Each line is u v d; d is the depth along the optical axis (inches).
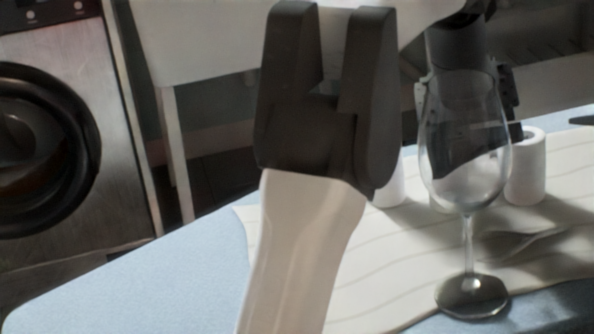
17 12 84.06
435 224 40.95
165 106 92.00
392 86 26.67
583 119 45.50
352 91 25.89
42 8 84.41
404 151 46.66
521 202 41.19
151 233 97.67
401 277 38.08
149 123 117.12
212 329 36.78
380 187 26.88
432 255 39.06
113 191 94.47
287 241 25.91
